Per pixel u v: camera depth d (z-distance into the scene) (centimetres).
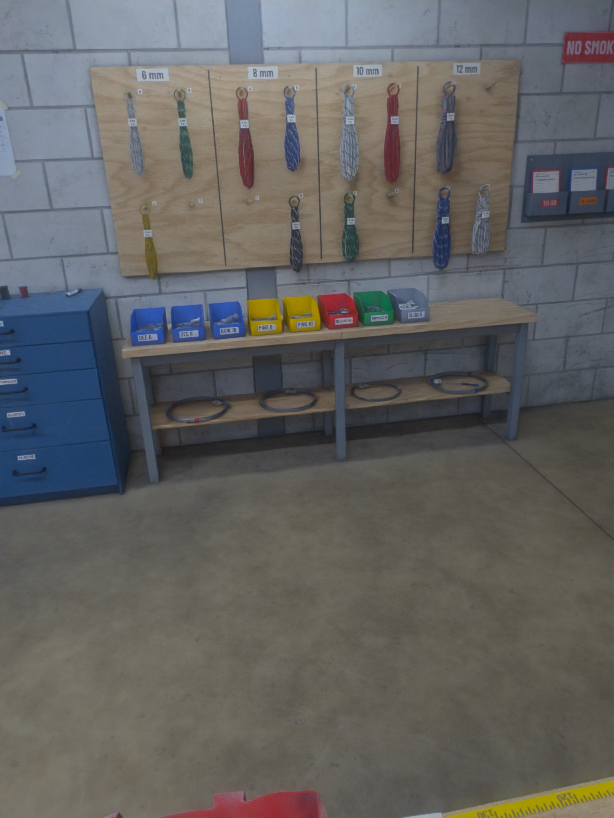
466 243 325.9
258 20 271.6
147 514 278.0
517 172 318.6
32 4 254.6
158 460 327.7
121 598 225.0
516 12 289.4
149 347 275.3
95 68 265.4
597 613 208.5
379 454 324.4
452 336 304.6
